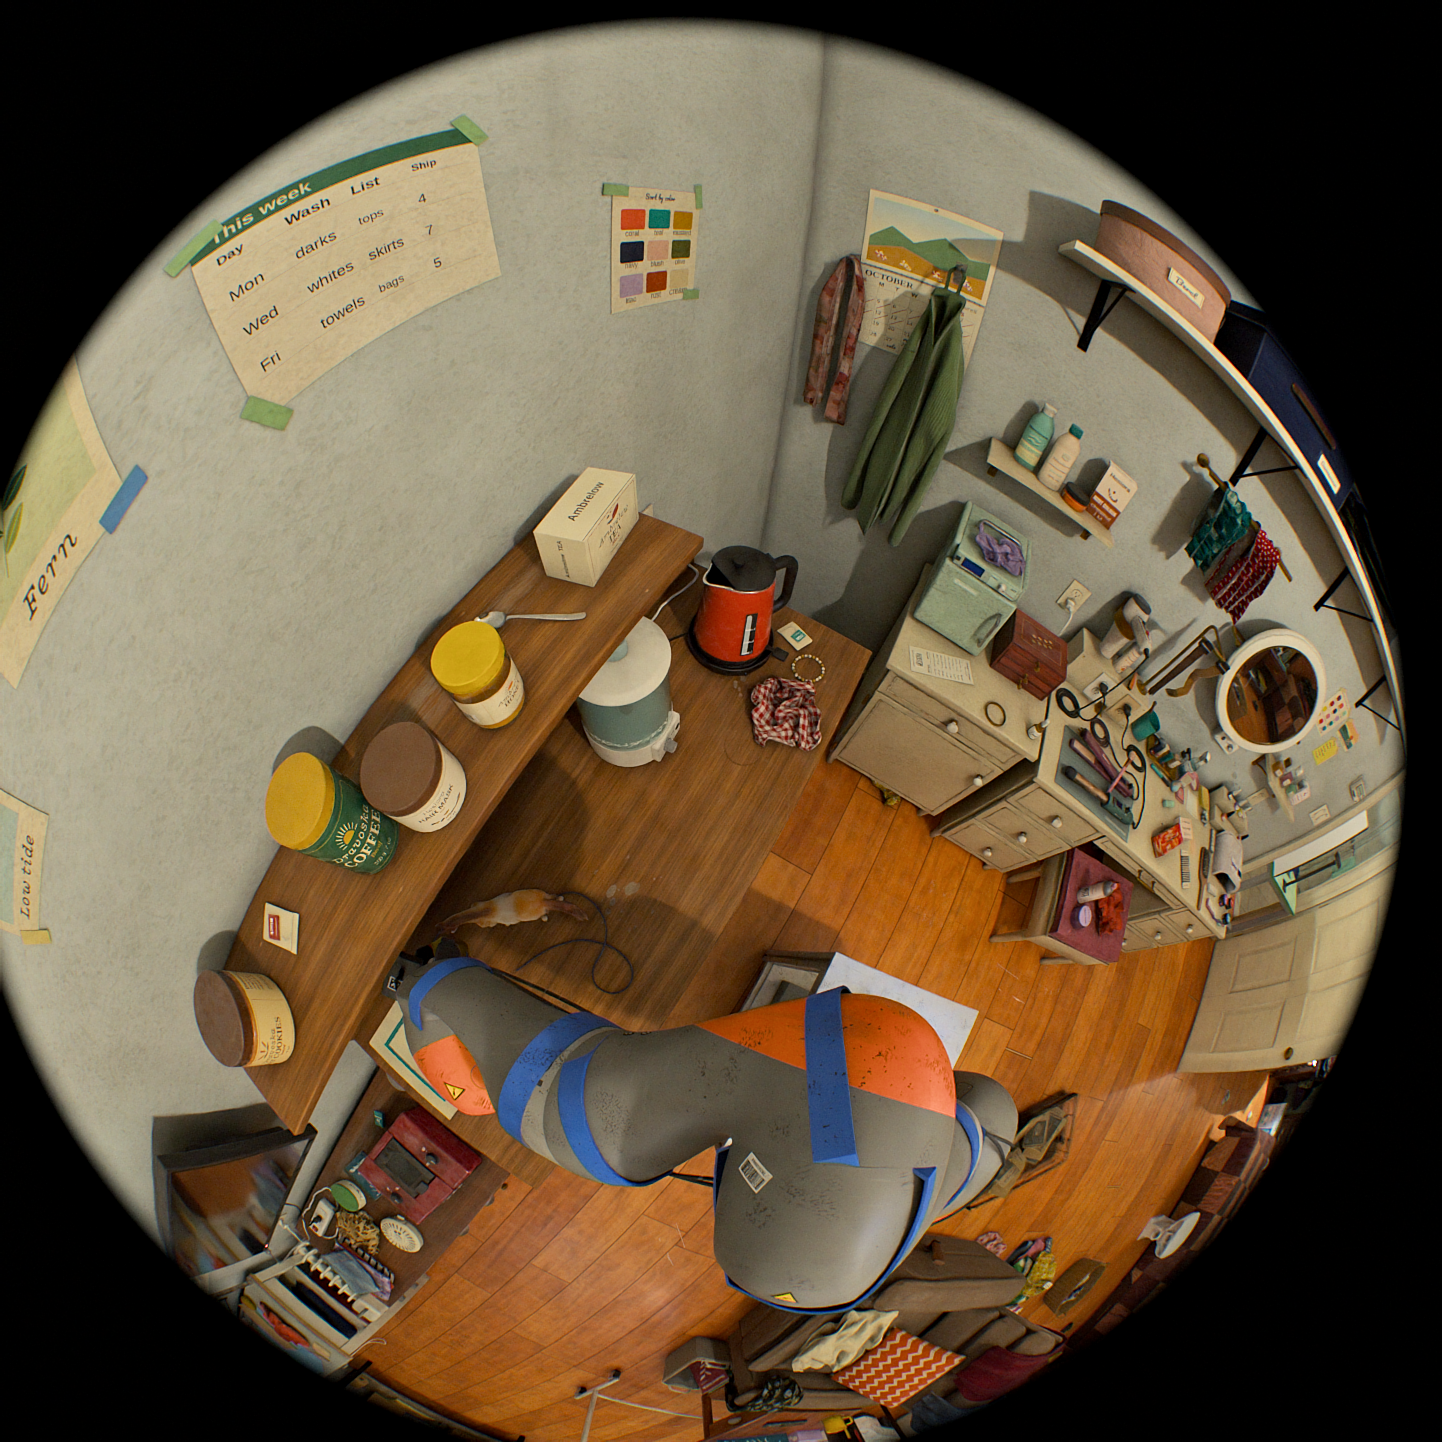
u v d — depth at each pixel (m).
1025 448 0.747
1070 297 0.377
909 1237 0.122
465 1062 0.351
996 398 0.739
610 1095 0.250
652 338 0.545
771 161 0.339
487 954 0.769
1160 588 0.762
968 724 1.133
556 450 0.554
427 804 0.397
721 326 0.652
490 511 0.522
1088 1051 1.277
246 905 0.393
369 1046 0.673
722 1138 0.254
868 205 0.454
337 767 0.470
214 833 0.325
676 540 0.595
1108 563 0.854
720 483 1.073
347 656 0.435
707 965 1.549
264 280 0.099
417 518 0.427
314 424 0.249
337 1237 0.534
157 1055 0.213
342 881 0.419
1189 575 0.654
